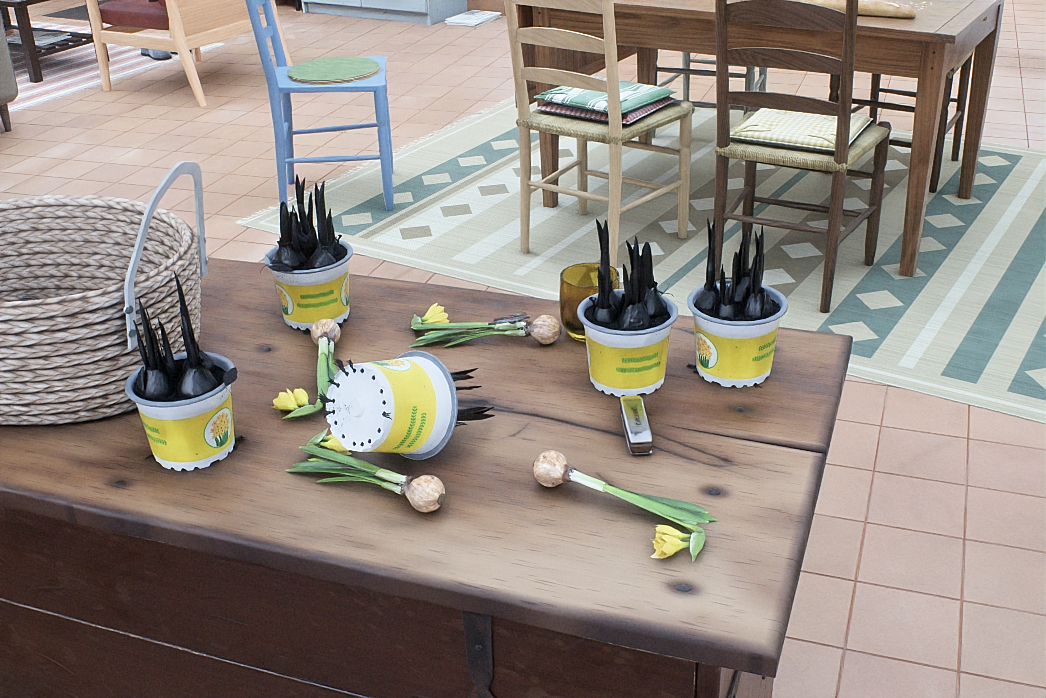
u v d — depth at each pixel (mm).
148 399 1220
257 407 1372
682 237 3774
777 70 5634
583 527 1140
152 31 7018
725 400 1345
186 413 1214
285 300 1535
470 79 5679
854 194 4081
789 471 1212
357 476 1214
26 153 4901
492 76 5715
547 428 1305
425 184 4331
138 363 1338
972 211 3902
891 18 3240
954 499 2454
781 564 1077
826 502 2463
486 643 1148
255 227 4007
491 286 3501
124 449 1296
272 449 1288
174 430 1223
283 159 4007
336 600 1202
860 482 2524
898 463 2583
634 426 1262
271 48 6458
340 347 1501
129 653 1378
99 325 1280
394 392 1165
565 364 1439
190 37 5394
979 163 4331
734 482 1198
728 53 3061
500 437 1293
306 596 1216
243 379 1434
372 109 5273
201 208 1422
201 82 5845
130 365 1331
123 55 6456
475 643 1153
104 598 1344
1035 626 2094
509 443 1281
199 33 5450
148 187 4438
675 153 3663
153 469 1258
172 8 5262
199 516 1178
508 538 1129
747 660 982
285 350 1499
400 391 1171
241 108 5379
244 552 1147
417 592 1086
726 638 990
